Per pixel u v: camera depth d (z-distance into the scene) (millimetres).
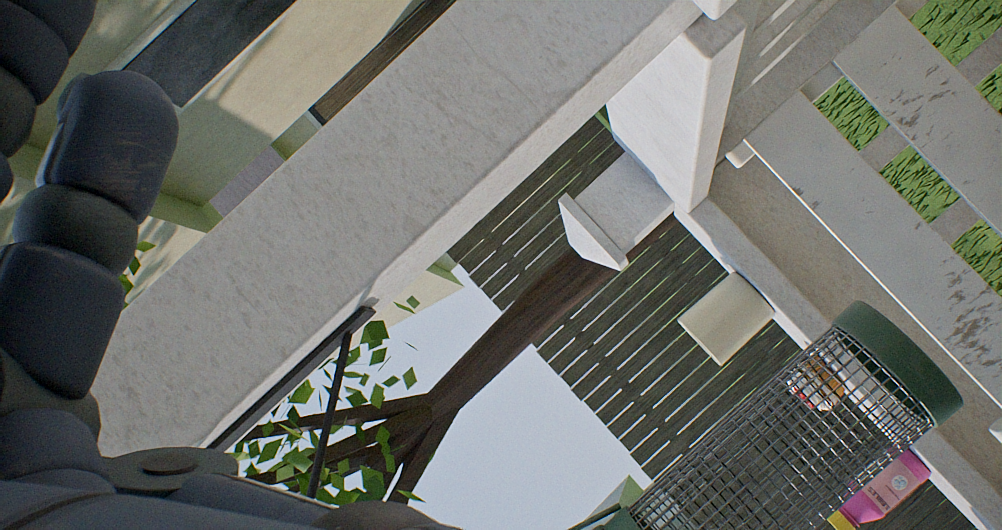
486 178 751
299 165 763
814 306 1575
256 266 761
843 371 1563
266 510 144
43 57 145
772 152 1390
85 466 142
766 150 1391
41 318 147
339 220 757
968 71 1625
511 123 748
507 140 748
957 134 1319
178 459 161
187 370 761
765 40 1346
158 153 160
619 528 745
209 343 761
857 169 1363
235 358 758
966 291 1359
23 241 153
